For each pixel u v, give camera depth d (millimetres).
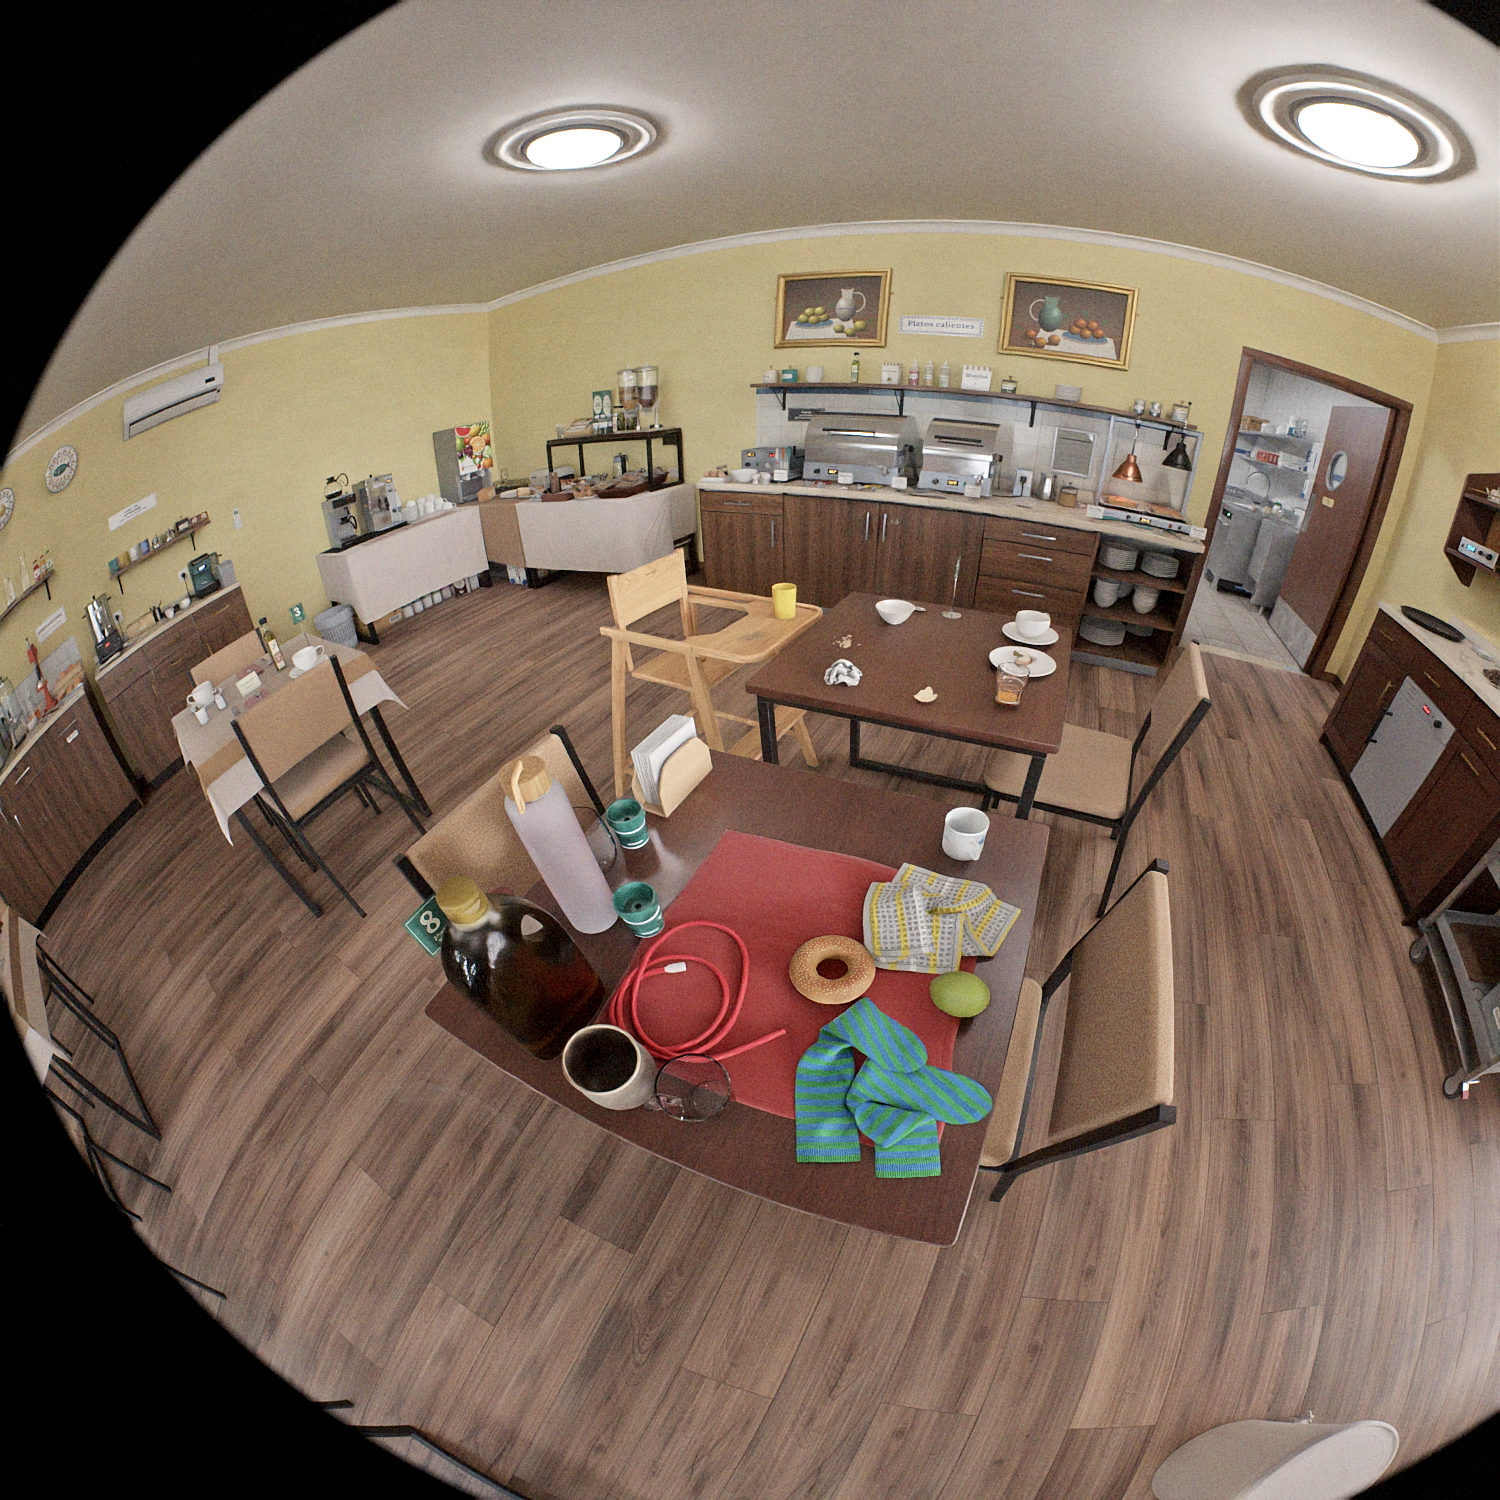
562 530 3348
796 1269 738
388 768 1886
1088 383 2741
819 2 369
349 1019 957
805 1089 527
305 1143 575
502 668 2686
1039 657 1462
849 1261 768
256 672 1137
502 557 3637
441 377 3003
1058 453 3033
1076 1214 871
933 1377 518
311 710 1047
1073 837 1943
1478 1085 938
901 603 1635
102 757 846
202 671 1028
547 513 3294
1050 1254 787
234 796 864
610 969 627
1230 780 2289
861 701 1230
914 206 2060
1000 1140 703
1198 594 4642
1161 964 592
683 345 3097
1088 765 1564
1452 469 1961
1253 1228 770
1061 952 1524
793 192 1835
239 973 879
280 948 1037
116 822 953
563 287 2888
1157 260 2165
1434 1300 370
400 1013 1040
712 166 1416
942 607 1745
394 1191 606
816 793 963
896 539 2955
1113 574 2781
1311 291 1964
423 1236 539
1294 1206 796
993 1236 832
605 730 2278
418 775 1881
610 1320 533
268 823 1450
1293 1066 1155
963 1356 567
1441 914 1332
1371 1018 1249
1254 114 630
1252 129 720
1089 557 2737
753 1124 485
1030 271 2404
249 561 2014
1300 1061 1165
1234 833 1993
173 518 1261
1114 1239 806
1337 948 1500
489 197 1139
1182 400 2547
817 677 1308
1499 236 566
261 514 1988
